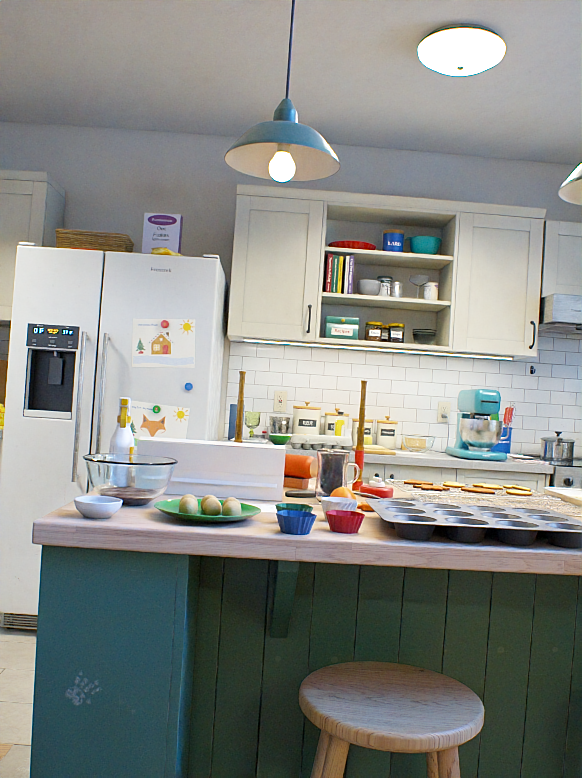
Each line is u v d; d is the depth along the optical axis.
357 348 3.787
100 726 1.199
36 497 3.164
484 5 2.522
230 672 1.458
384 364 4.018
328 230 3.983
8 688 2.611
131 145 3.994
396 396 4.017
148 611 1.205
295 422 3.847
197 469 1.602
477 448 3.494
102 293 3.193
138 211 3.989
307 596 1.466
